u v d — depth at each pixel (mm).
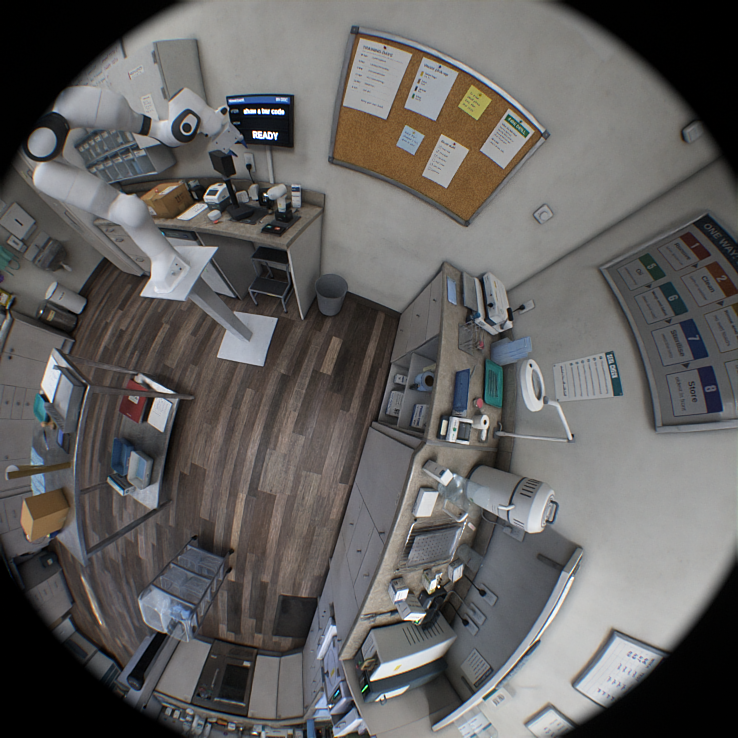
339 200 719
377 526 634
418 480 572
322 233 974
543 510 291
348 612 408
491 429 753
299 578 867
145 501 494
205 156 337
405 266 1124
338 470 1286
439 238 822
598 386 351
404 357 1317
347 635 277
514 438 683
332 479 1251
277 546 926
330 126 329
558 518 310
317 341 1489
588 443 333
